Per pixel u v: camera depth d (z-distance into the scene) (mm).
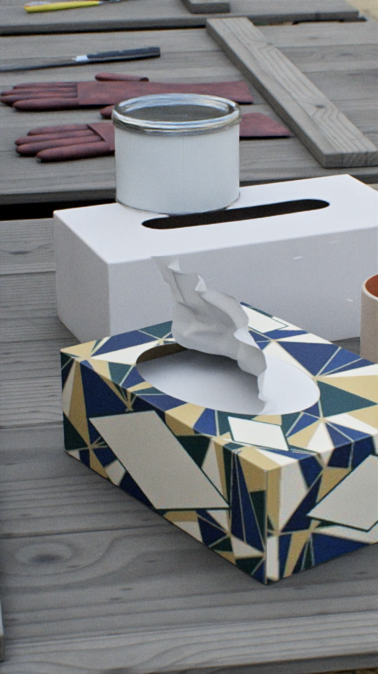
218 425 962
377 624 895
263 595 924
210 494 960
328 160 1723
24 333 1300
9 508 1025
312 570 950
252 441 941
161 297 1210
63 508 1024
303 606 913
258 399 1051
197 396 1057
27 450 1102
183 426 967
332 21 2554
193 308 1042
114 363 1051
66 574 948
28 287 1399
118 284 1193
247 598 921
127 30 3293
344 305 1271
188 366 1103
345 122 1836
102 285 1205
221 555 966
